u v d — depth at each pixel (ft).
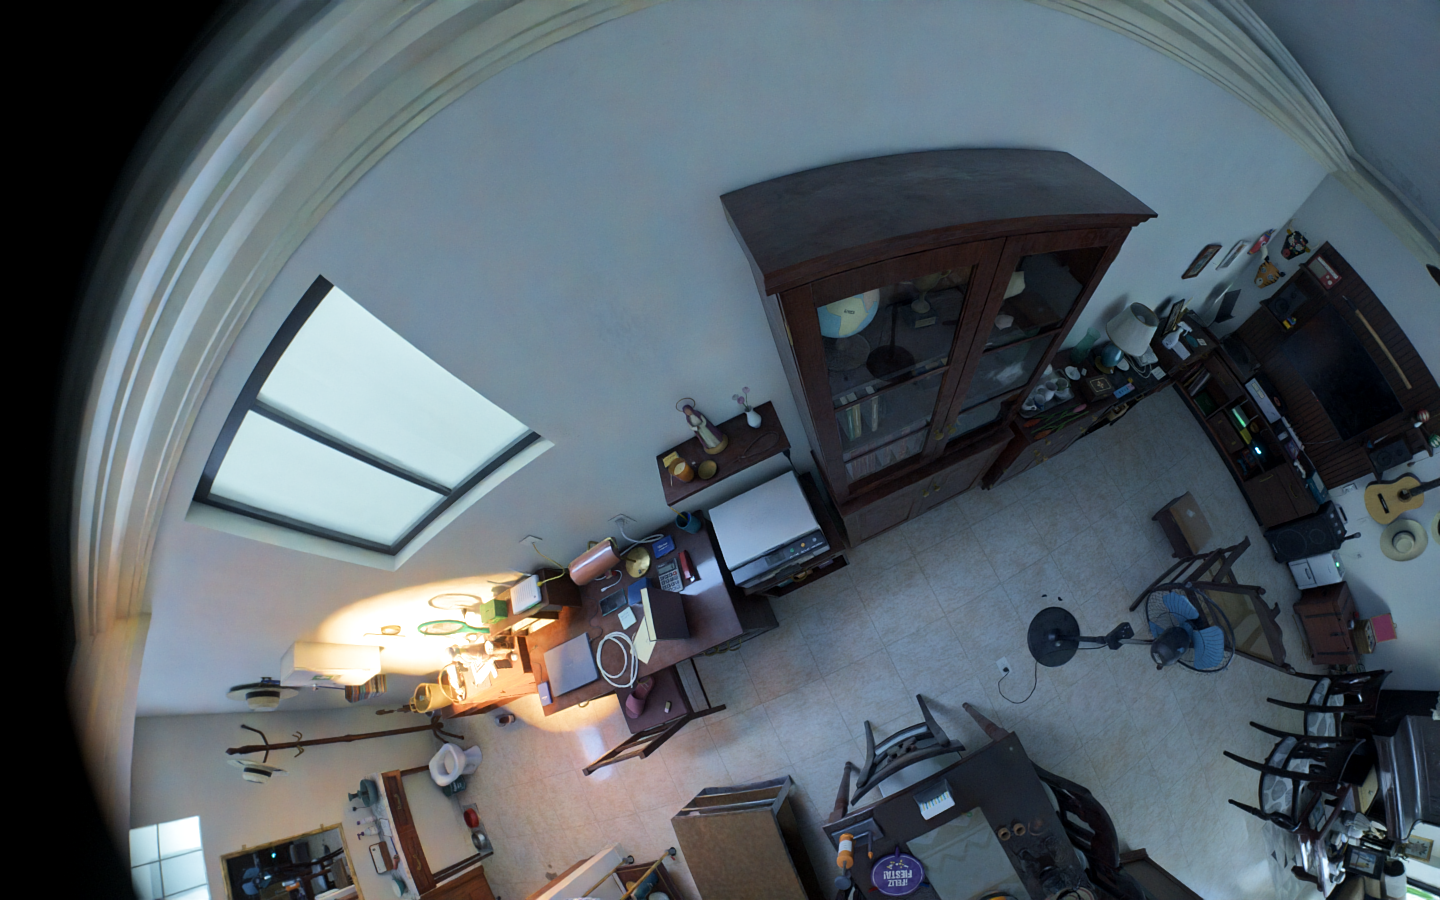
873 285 1.717
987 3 0.859
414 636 3.054
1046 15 0.918
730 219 1.523
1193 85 1.312
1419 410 2.545
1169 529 6.899
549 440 2.431
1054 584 6.971
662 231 1.613
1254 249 4.497
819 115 1.366
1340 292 3.488
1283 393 6.021
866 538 6.767
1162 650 3.285
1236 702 5.848
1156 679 6.220
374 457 1.385
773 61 0.991
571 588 4.264
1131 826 5.122
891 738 4.884
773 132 1.370
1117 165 2.228
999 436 5.099
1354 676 3.812
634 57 0.702
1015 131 1.776
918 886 3.224
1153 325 4.729
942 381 3.064
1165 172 2.370
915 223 1.402
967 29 1.014
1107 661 6.415
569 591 4.193
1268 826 4.466
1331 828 3.191
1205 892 4.122
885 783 4.486
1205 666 3.115
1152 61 1.160
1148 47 1.050
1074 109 1.624
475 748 5.139
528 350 1.695
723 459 3.449
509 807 4.823
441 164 0.553
